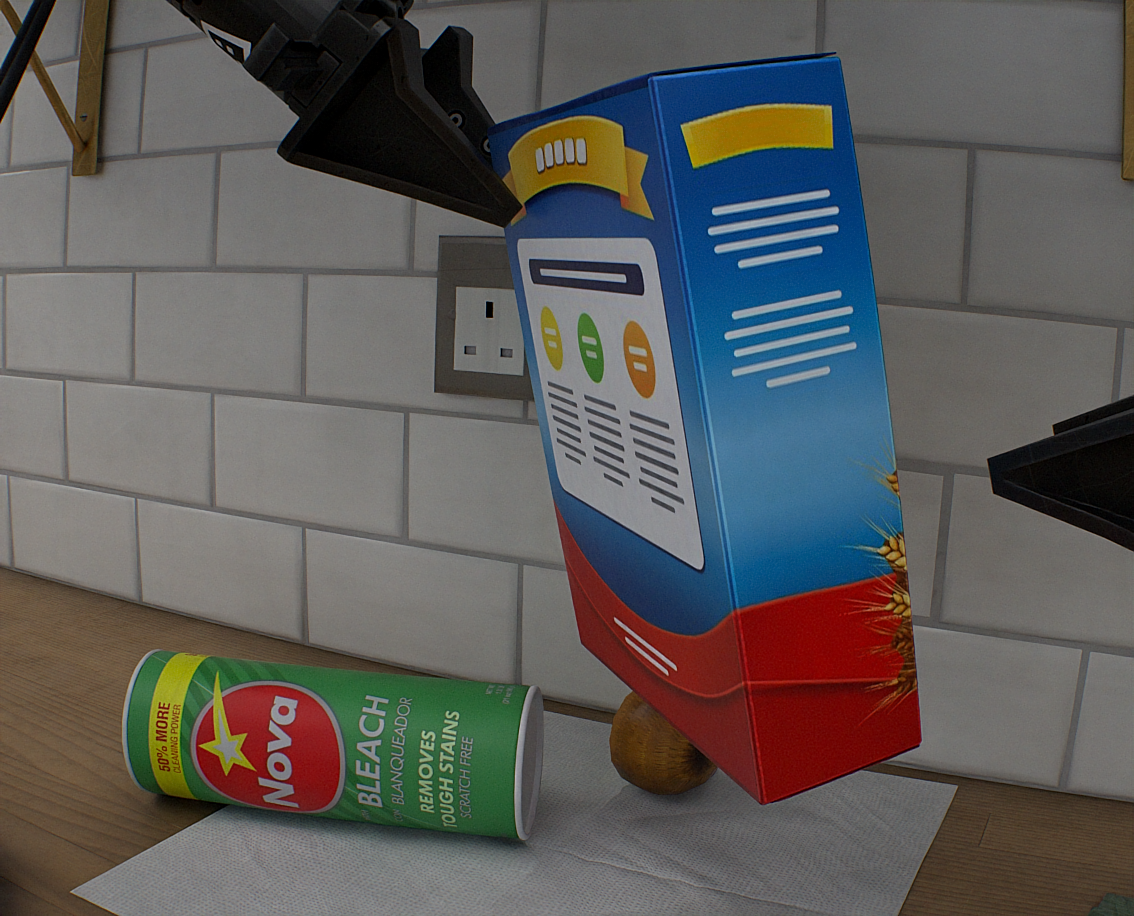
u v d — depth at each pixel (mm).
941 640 592
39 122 779
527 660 686
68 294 789
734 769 374
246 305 724
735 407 330
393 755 488
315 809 501
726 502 334
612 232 355
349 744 489
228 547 762
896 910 467
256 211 710
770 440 335
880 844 525
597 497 433
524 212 431
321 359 708
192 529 773
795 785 362
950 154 550
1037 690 577
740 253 321
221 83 707
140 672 506
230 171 714
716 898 475
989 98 537
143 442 779
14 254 809
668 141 308
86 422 800
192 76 715
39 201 790
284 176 698
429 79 462
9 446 842
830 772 366
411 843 507
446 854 500
